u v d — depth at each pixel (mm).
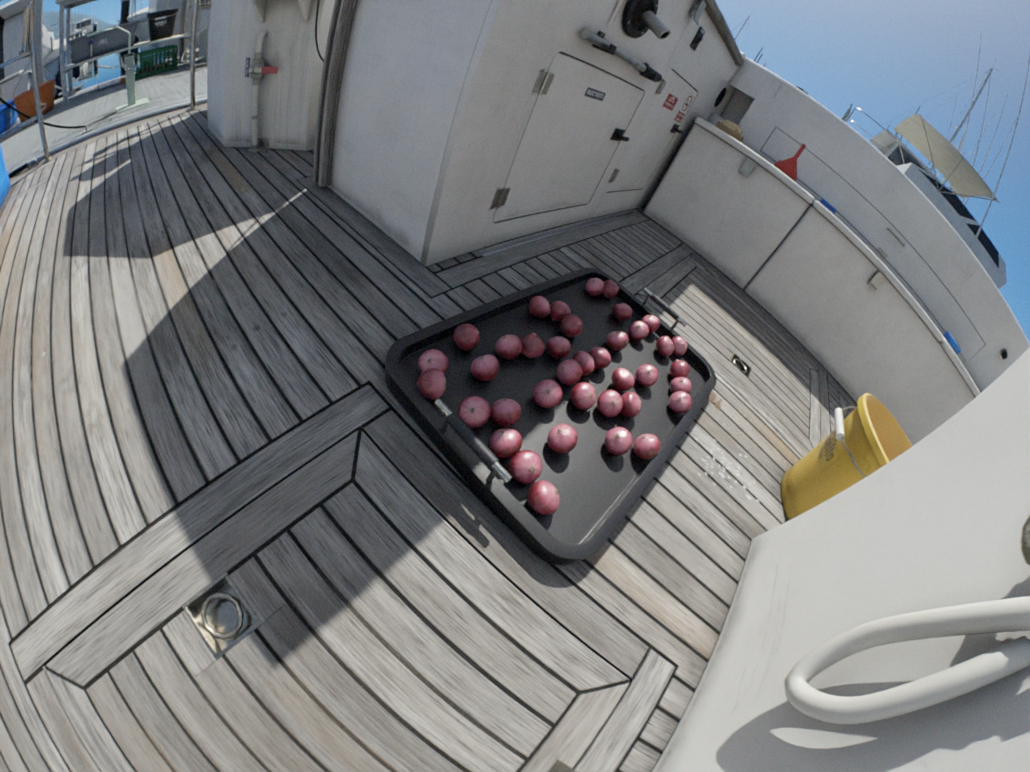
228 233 585
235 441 385
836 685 210
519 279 792
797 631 317
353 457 440
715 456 672
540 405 562
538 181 787
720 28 698
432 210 624
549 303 751
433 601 371
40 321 295
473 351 599
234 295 508
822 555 377
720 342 968
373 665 305
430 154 559
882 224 1018
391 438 474
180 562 277
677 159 1231
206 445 364
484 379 548
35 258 329
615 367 700
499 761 277
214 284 504
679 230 1384
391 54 481
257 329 490
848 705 159
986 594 123
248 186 701
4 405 203
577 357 626
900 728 116
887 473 352
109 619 193
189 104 1004
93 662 152
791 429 849
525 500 473
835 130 957
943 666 122
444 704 303
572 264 916
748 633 391
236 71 618
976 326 860
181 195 604
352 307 584
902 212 932
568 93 606
